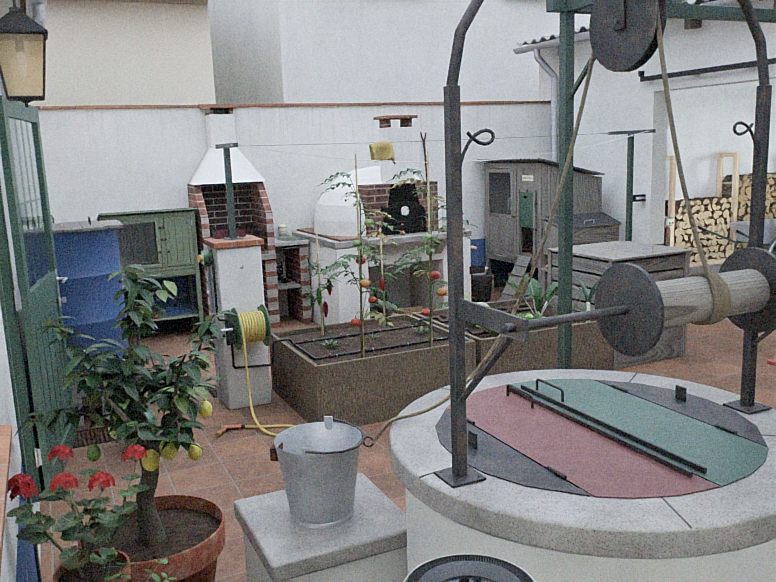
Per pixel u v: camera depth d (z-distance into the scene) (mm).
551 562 1770
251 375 5191
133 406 2678
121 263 7374
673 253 5785
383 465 4166
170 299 7647
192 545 2622
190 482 4045
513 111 8989
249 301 5103
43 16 4660
